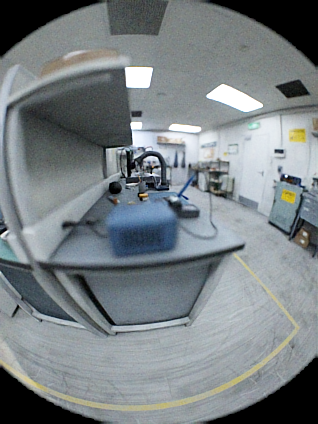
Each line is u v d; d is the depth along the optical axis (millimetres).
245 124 2355
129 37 416
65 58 86
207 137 4392
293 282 644
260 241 1424
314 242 985
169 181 5725
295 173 1370
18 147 136
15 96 72
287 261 931
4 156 120
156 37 436
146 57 789
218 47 444
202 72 1012
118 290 389
